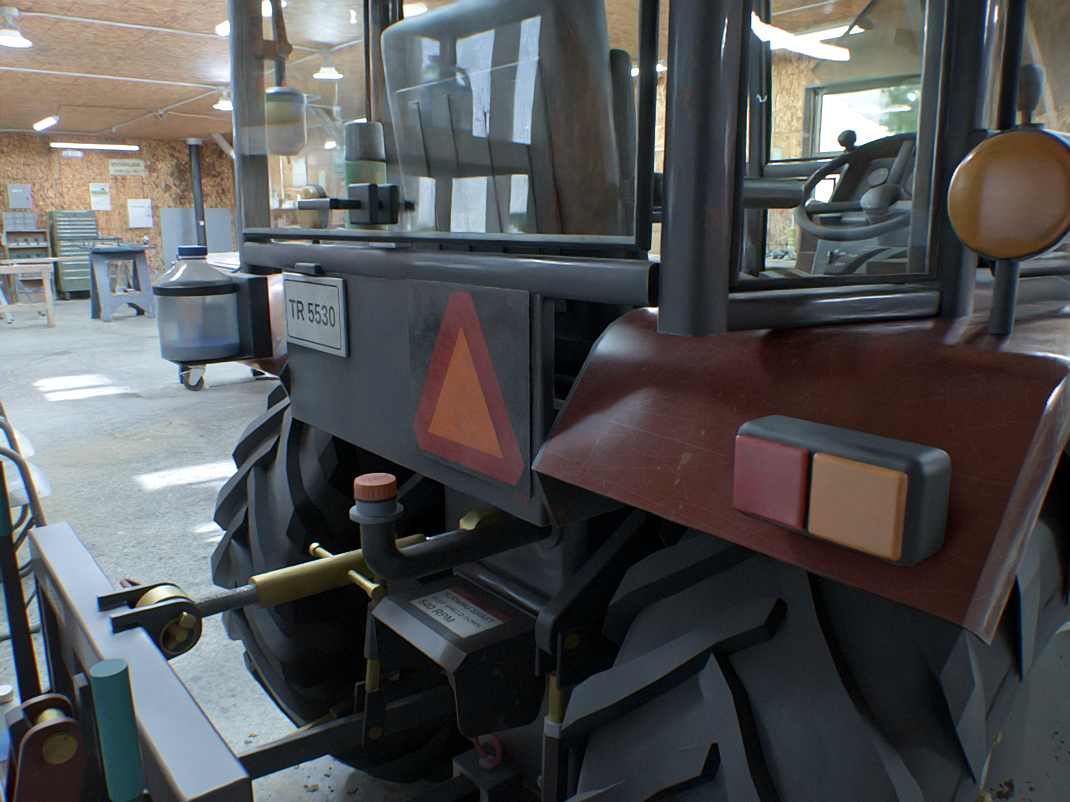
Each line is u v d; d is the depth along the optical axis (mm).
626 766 833
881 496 524
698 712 792
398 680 1577
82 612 942
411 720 1506
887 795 646
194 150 13760
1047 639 821
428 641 1180
